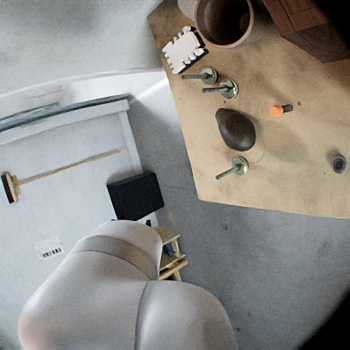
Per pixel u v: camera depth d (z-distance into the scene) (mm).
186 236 2156
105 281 106
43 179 1985
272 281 1269
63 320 75
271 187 375
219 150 470
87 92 3378
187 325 58
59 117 1958
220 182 497
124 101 2304
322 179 271
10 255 1759
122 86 2315
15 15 298
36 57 545
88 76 883
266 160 370
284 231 1124
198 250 2039
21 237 1840
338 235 769
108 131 2333
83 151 2196
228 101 404
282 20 105
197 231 1962
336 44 114
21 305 1742
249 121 346
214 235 1759
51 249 1995
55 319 75
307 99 258
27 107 5114
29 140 1908
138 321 76
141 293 92
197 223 1925
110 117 2343
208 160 511
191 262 2226
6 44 391
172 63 460
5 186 1710
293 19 96
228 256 1665
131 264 131
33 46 471
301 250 1018
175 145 1858
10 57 465
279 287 1211
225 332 55
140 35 637
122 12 457
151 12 482
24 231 1862
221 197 509
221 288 1867
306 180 301
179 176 1950
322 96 231
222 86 383
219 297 1938
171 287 95
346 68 174
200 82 448
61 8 352
